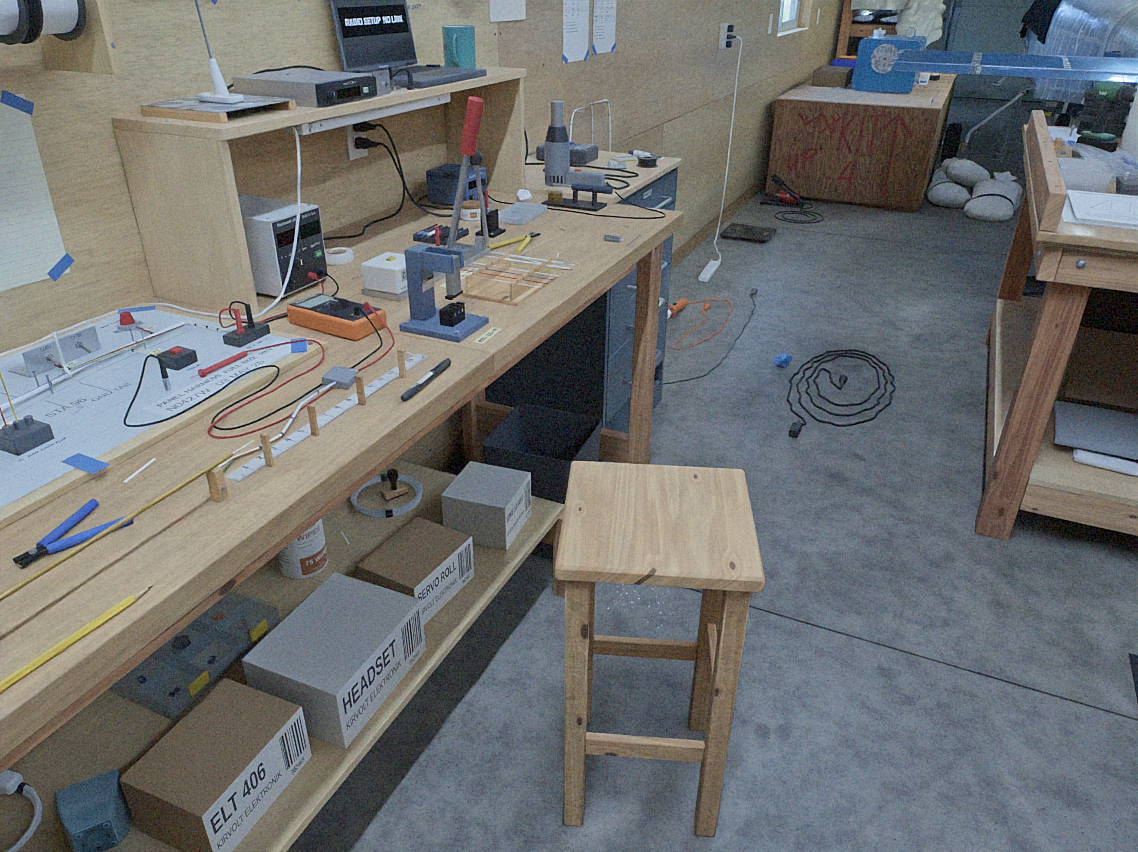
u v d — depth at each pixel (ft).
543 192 7.645
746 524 4.483
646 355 7.305
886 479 8.807
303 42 5.742
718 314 13.021
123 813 4.096
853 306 13.381
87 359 4.153
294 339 4.393
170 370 4.047
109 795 4.039
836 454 9.257
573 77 9.687
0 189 4.119
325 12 5.871
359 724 4.727
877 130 18.155
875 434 9.666
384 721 4.818
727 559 4.214
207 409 3.722
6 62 4.022
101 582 2.713
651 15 11.488
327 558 6.085
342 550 6.233
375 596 5.138
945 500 8.464
